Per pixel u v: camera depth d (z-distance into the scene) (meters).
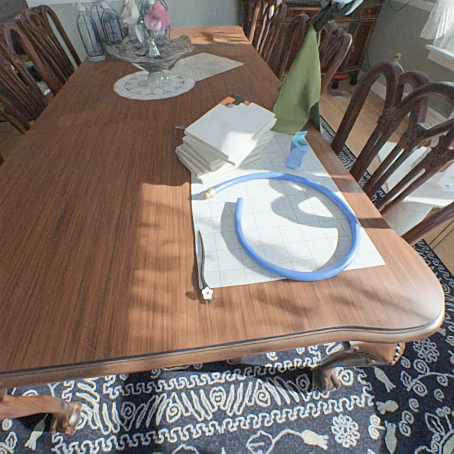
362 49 2.891
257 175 0.683
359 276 0.501
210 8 2.685
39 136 0.866
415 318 0.444
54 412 0.809
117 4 2.550
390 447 0.892
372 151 0.776
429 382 1.029
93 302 0.465
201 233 0.571
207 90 1.122
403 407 0.973
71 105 1.030
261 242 0.554
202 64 1.362
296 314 0.451
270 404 0.986
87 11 2.555
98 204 0.638
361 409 0.972
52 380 0.402
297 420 0.951
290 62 2.798
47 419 0.948
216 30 1.915
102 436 0.917
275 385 1.030
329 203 0.635
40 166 0.748
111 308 0.458
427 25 2.273
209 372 1.063
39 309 0.455
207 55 1.473
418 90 0.649
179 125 0.903
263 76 1.240
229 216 0.605
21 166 0.749
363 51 2.911
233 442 0.909
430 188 0.779
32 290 0.480
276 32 1.453
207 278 0.496
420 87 0.642
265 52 1.564
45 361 0.398
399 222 0.949
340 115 2.637
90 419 0.951
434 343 1.132
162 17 1.036
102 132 0.879
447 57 2.073
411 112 0.669
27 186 0.687
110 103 1.038
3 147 2.249
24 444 0.892
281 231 0.574
